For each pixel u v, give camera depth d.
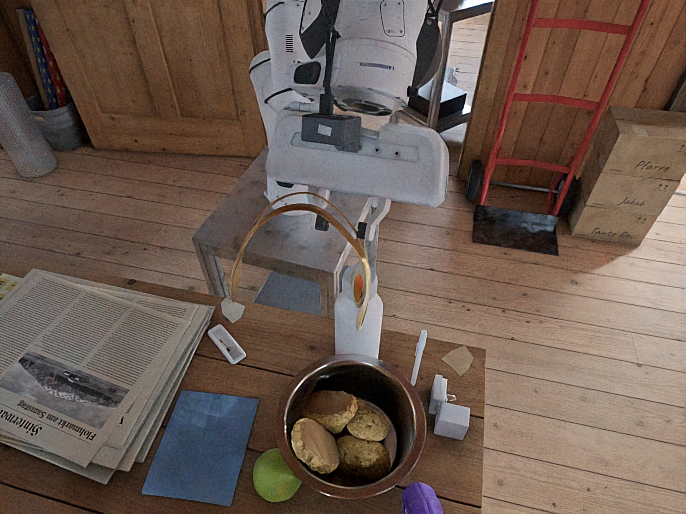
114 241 2.110
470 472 0.665
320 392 0.696
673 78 1.854
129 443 0.670
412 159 0.457
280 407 0.650
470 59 3.512
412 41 0.461
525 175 2.325
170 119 2.452
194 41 2.142
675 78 1.852
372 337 0.691
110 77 2.315
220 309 0.876
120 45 2.191
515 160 2.013
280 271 1.170
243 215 1.252
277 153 0.507
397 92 0.455
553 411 1.524
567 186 2.010
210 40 2.131
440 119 2.567
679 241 2.093
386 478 0.582
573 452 1.429
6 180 2.447
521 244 2.076
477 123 2.176
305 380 0.683
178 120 2.451
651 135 1.720
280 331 0.840
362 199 1.299
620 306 1.831
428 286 1.910
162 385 0.735
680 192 2.319
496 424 1.494
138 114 2.462
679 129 1.749
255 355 0.804
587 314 1.804
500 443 1.450
